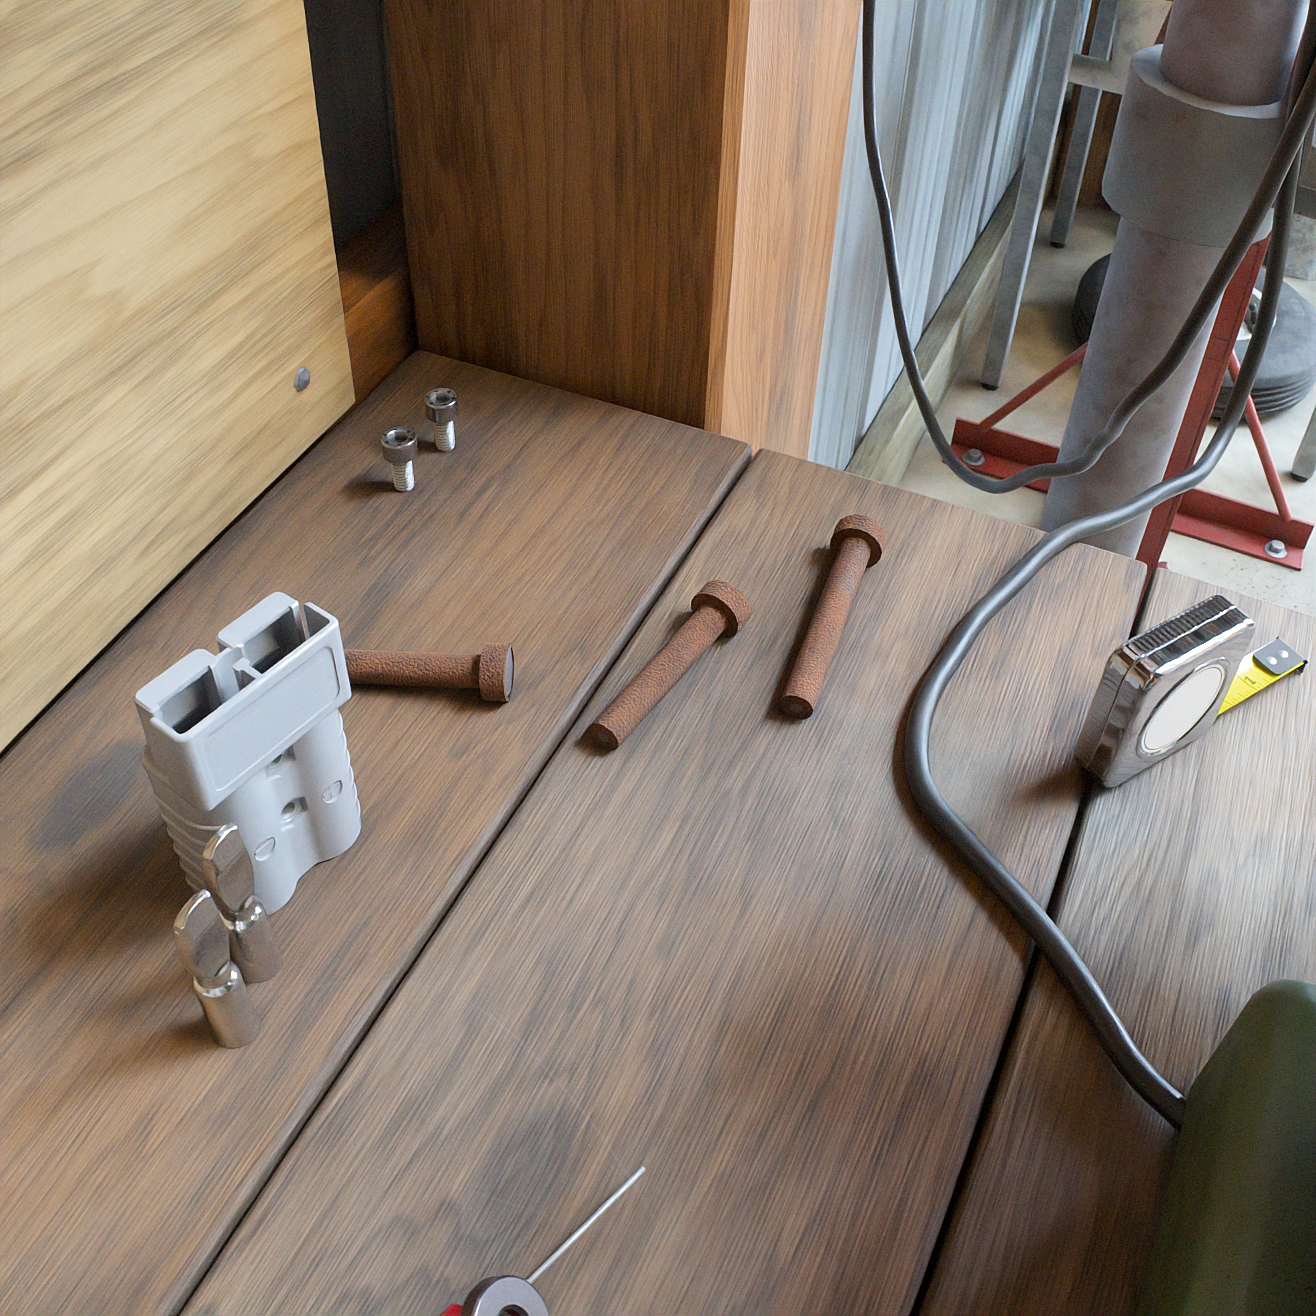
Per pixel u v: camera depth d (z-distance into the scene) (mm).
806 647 432
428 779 404
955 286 2054
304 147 441
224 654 327
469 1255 306
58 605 403
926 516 493
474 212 518
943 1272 305
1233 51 684
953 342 2000
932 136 1607
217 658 326
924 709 418
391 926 368
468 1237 309
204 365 432
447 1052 342
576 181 490
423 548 475
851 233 1388
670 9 431
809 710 419
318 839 375
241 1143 323
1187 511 1906
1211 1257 253
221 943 319
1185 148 716
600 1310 298
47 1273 297
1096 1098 336
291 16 411
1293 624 459
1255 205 469
